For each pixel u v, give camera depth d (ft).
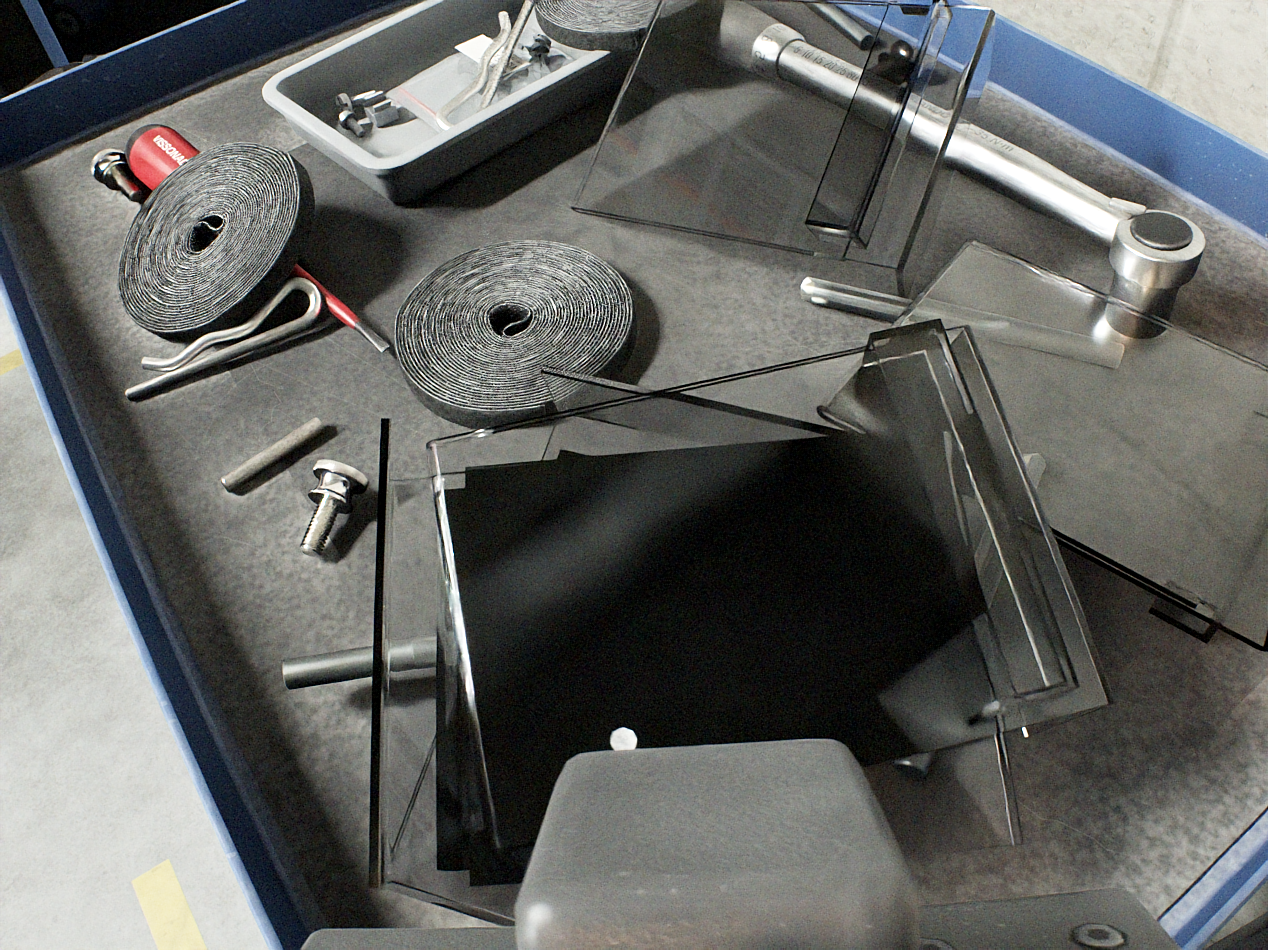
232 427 1.238
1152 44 1.701
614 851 0.220
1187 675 0.938
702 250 1.375
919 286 1.300
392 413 1.231
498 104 1.467
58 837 3.864
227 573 1.101
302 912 0.868
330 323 1.342
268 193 1.334
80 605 4.566
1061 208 1.201
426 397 1.205
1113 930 0.266
